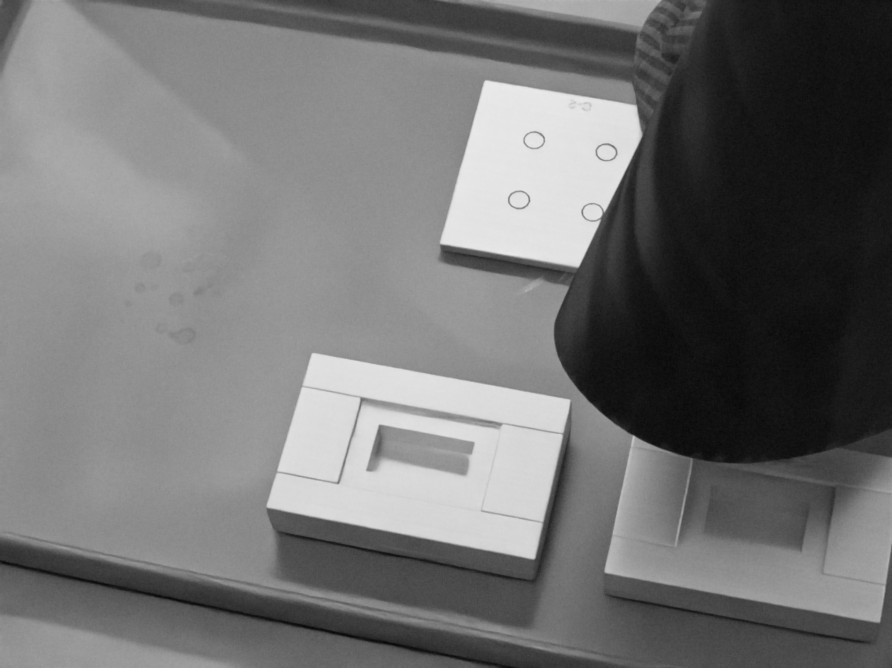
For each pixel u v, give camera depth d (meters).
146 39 0.556
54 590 0.480
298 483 0.474
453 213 0.519
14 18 0.559
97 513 0.486
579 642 0.466
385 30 0.554
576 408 0.496
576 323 0.412
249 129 0.539
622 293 0.396
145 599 0.478
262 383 0.502
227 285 0.516
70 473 0.491
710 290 0.381
